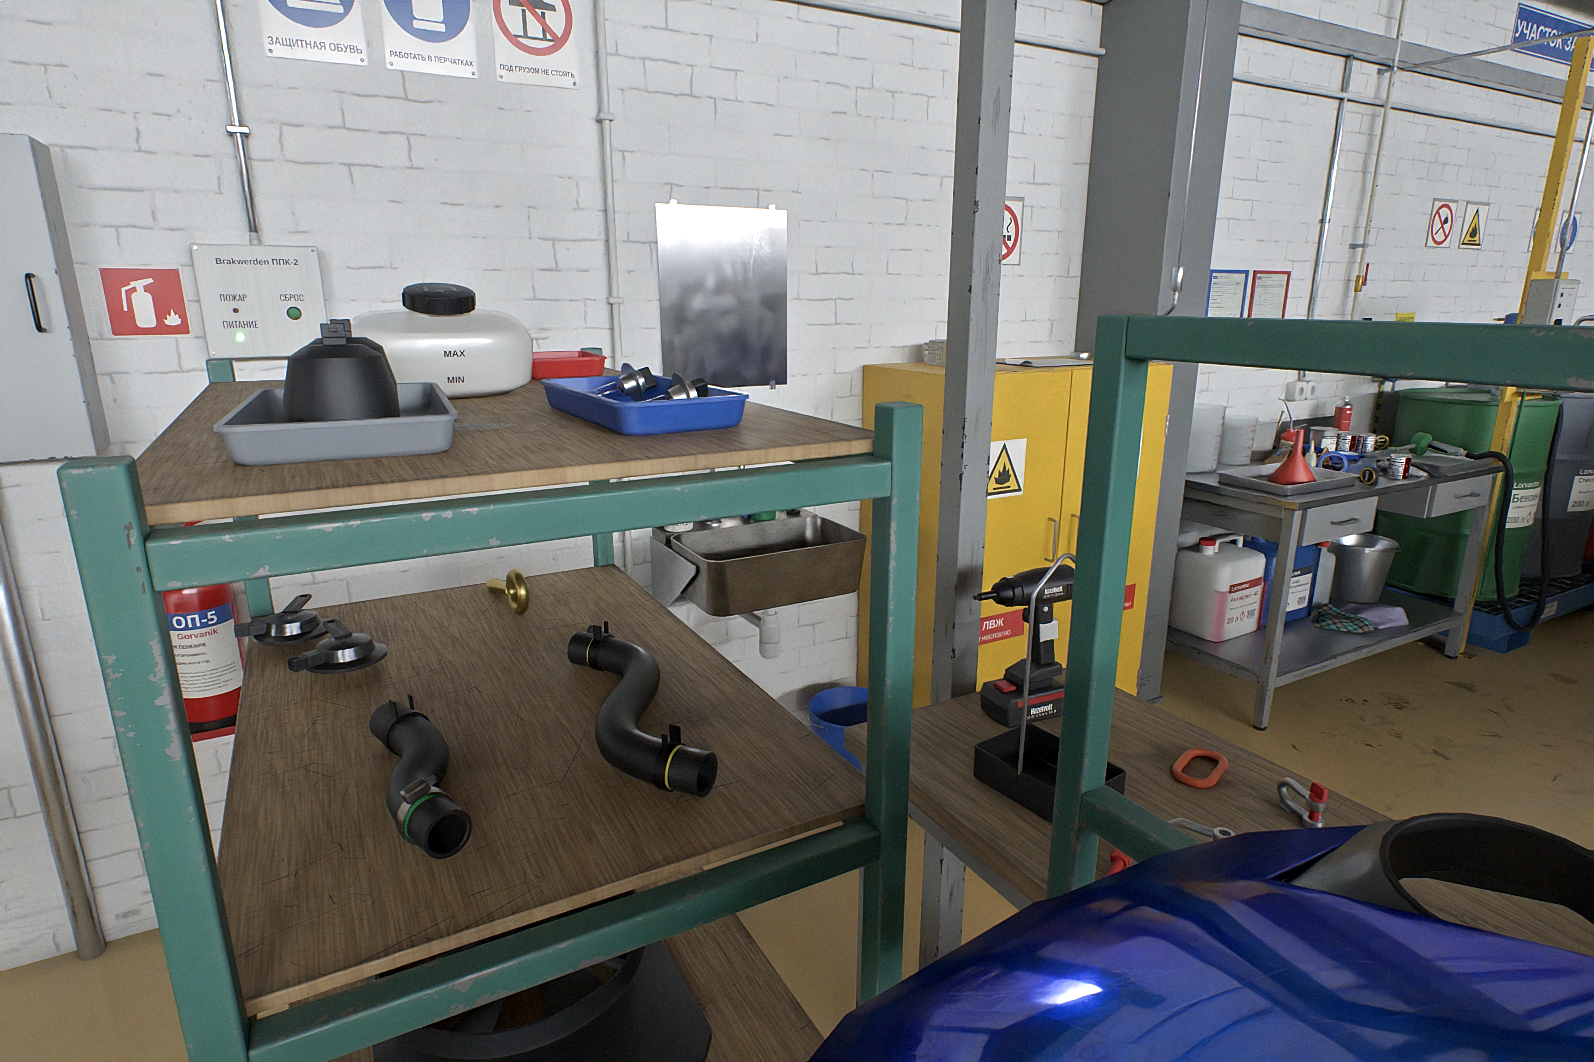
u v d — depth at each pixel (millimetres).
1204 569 3361
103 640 470
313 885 696
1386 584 4093
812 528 2675
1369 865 370
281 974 605
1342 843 421
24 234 1634
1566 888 367
